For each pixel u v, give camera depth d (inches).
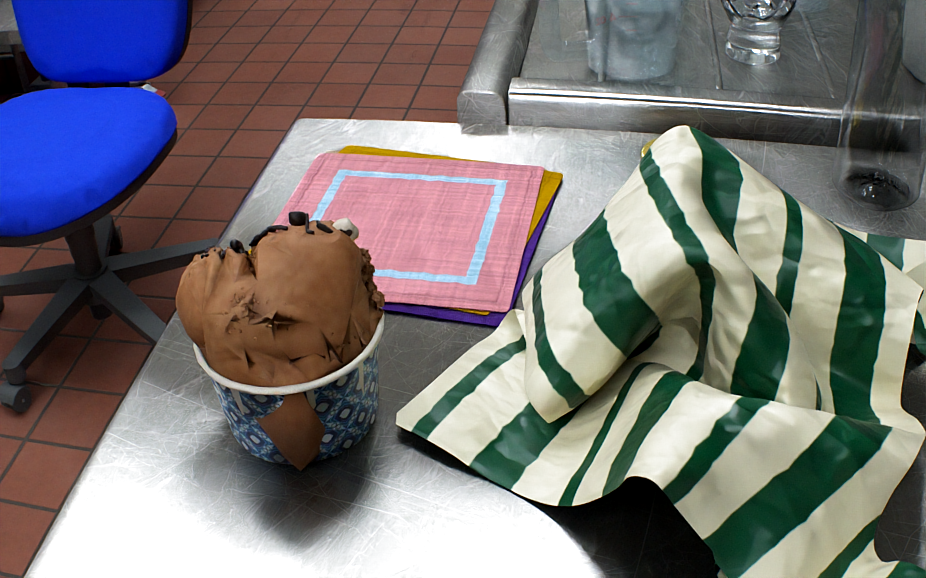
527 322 20.55
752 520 15.68
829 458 15.60
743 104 28.94
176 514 18.18
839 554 15.94
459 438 19.15
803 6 37.56
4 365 70.45
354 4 136.19
